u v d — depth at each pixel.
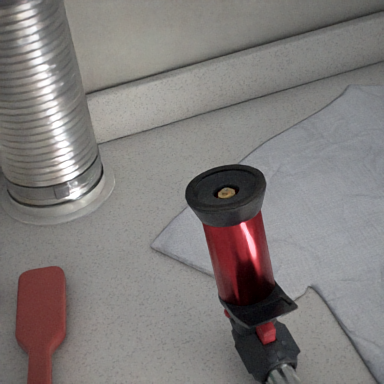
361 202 0.943
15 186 0.975
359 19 1.117
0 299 0.903
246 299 0.736
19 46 0.867
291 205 0.952
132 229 0.961
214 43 1.083
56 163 0.949
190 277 0.895
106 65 1.055
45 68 0.889
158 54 1.068
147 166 1.042
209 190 0.717
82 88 0.958
